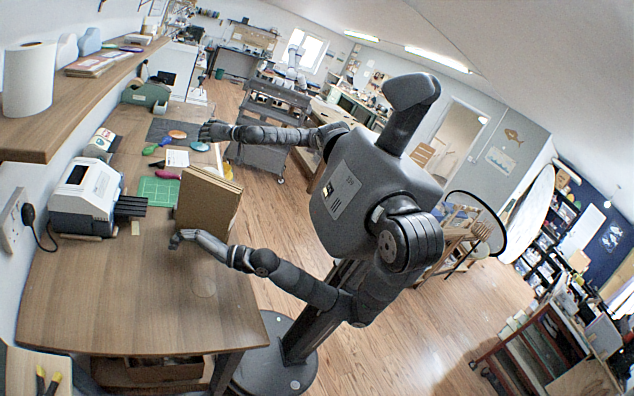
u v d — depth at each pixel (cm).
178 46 170.8
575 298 121.9
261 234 226.1
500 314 280.1
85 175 53.1
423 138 486.3
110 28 69.7
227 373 74.0
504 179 366.2
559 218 364.8
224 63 620.1
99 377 69.0
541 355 144.8
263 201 266.9
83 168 54.3
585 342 97.0
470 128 704.3
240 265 58.0
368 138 62.0
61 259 45.2
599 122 130.3
